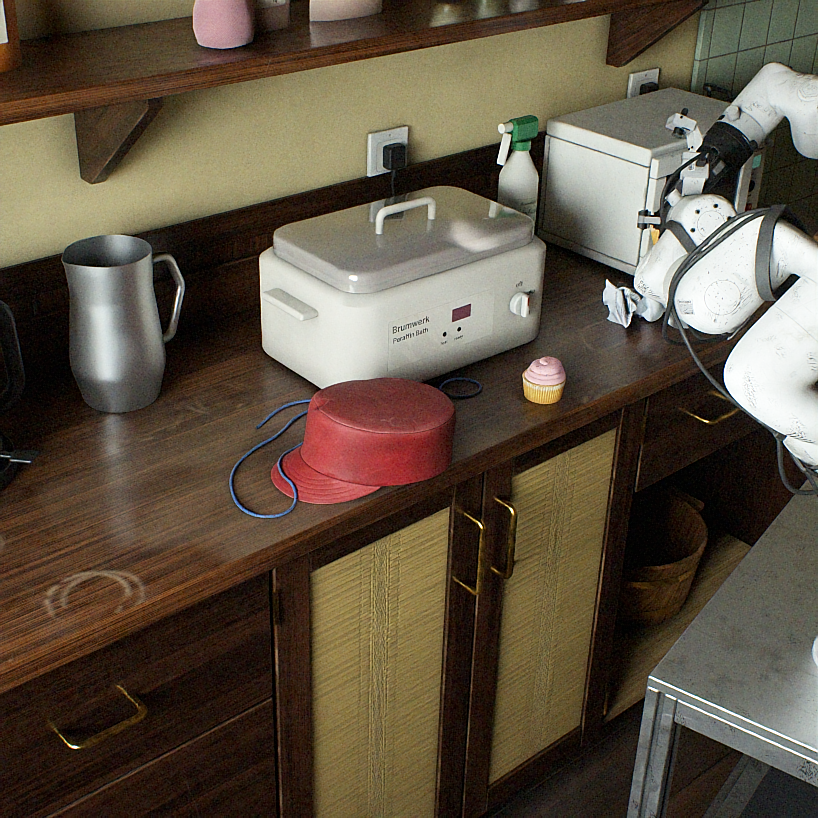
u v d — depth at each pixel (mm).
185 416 1739
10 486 1575
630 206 2134
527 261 1872
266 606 1559
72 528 1500
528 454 1803
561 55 2322
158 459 1640
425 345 1799
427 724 1914
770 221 1310
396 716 1851
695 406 2062
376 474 1562
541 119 2354
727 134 1898
